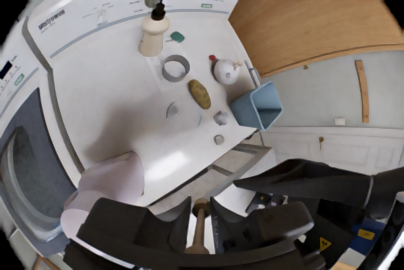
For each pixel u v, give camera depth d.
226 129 0.437
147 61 0.300
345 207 0.056
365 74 0.360
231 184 0.451
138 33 0.272
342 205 0.060
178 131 0.359
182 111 0.361
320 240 0.059
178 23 0.328
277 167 0.122
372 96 0.372
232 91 0.444
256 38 0.506
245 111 0.379
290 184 0.081
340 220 0.056
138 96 0.300
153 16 0.163
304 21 0.266
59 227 0.159
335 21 0.156
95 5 0.109
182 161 0.369
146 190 0.319
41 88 0.132
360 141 0.609
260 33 0.469
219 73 0.360
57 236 0.129
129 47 0.268
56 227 0.151
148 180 0.322
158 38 0.234
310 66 0.804
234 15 0.494
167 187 0.349
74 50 0.174
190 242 0.379
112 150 0.274
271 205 0.413
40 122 0.142
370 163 0.516
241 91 0.465
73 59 0.183
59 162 0.187
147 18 0.172
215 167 1.266
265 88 0.414
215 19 0.396
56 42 0.100
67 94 0.194
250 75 0.488
